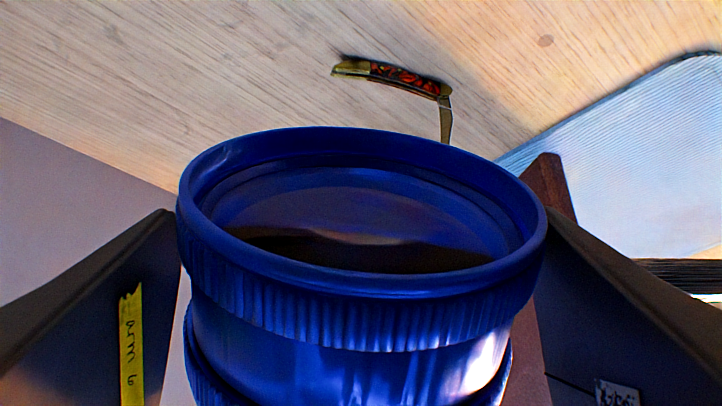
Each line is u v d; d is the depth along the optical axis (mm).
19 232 352
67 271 66
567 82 342
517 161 403
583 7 296
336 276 60
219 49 316
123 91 342
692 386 50
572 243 76
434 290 62
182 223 74
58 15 294
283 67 328
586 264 71
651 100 351
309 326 63
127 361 71
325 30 306
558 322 80
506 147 395
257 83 339
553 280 82
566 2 293
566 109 363
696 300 60
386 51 320
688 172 418
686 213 468
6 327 54
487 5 294
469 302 65
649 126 373
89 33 304
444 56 323
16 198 360
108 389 67
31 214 363
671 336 54
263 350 70
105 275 67
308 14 297
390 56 323
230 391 77
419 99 353
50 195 378
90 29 302
